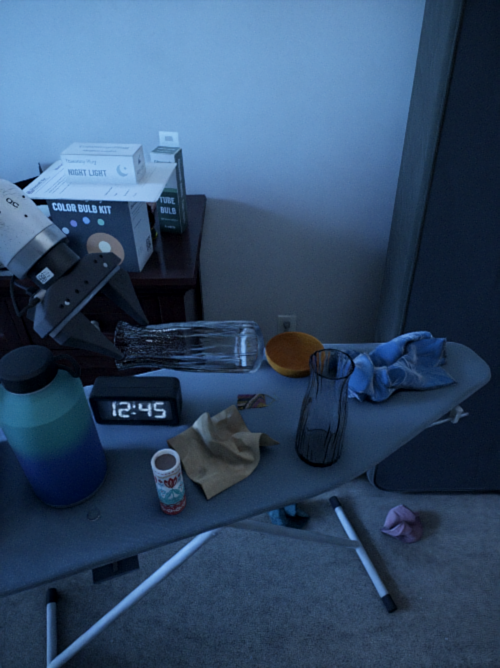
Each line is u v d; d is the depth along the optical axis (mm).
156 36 1162
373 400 878
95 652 1231
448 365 972
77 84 1227
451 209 1086
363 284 1641
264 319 1732
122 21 1141
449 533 1488
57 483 672
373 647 1240
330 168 1380
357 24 1154
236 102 1261
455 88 959
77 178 962
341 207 1458
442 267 1158
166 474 643
